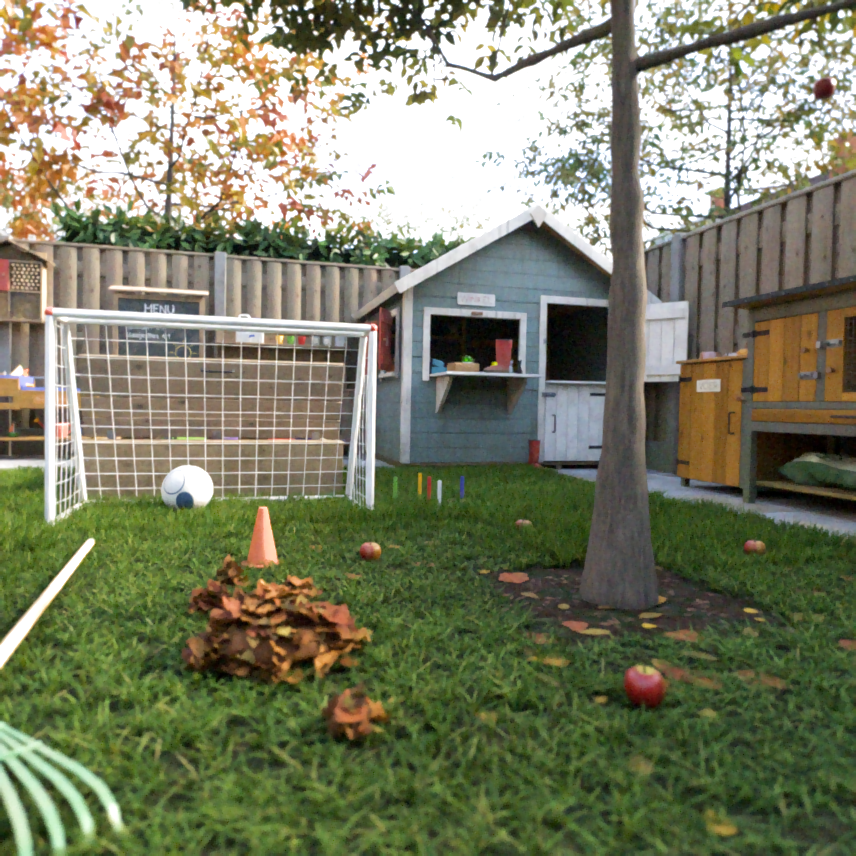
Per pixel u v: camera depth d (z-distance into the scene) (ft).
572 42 5.851
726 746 3.117
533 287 16.614
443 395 15.446
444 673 3.727
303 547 6.979
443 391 15.414
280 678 3.641
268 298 20.025
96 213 21.381
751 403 11.265
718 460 12.534
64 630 4.488
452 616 4.871
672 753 2.963
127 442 10.210
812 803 2.600
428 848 2.303
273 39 8.194
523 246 16.505
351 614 4.975
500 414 16.478
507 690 3.523
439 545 7.410
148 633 4.315
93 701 3.437
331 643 3.948
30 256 17.842
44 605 4.633
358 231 23.209
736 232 14.757
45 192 25.743
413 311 15.791
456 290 16.061
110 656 3.907
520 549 6.977
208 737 3.040
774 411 10.761
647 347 16.551
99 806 2.552
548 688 3.726
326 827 2.380
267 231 22.421
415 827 2.395
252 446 10.725
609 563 5.292
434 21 9.179
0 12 19.049
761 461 11.891
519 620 4.873
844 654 4.211
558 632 4.661
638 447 5.335
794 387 10.396
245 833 2.342
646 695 3.421
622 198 5.321
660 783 2.798
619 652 4.267
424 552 7.127
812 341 10.080
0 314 17.661
